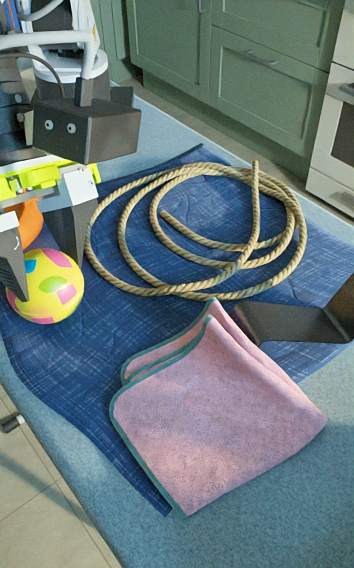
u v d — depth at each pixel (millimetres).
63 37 303
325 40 1612
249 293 454
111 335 431
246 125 2093
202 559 310
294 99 1837
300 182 2071
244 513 329
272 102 1929
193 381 387
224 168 578
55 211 435
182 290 450
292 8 1661
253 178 562
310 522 324
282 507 331
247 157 2205
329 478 344
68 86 601
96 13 2358
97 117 317
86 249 496
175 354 407
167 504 333
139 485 342
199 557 311
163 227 528
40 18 547
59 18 546
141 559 311
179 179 577
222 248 498
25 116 358
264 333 373
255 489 339
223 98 2134
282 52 1769
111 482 344
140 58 2461
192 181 585
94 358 414
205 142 644
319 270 481
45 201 436
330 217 537
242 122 2104
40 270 398
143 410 371
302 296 459
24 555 1117
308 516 327
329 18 1565
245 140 2247
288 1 1661
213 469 339
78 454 358
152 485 342
